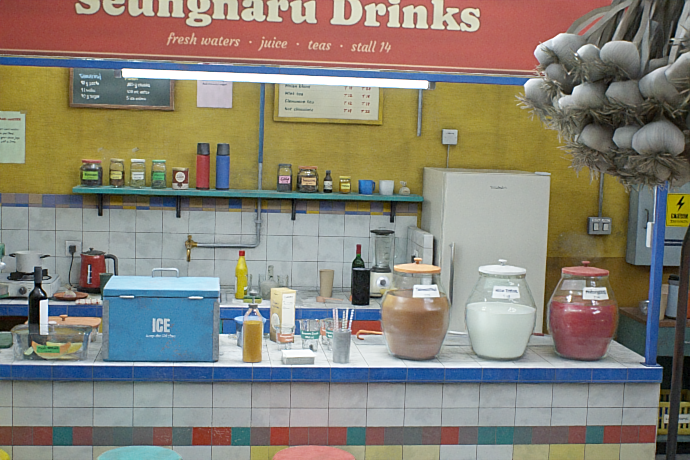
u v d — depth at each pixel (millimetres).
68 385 3895
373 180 6059
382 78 3930
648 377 4152
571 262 6258
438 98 6058
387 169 6063
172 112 5879
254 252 6004
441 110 6067
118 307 3919
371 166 6049
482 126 6106
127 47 3809
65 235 5863
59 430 3908
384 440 4068
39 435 3900
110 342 3929
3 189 5807
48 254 5861
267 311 5453
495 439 4124
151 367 3902
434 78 3954
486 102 6095
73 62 3785
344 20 3897
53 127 5806
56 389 3891
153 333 3946
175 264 5955
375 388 4042
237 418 3987
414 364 4073
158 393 3940
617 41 913
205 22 3835
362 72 3918
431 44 3946
